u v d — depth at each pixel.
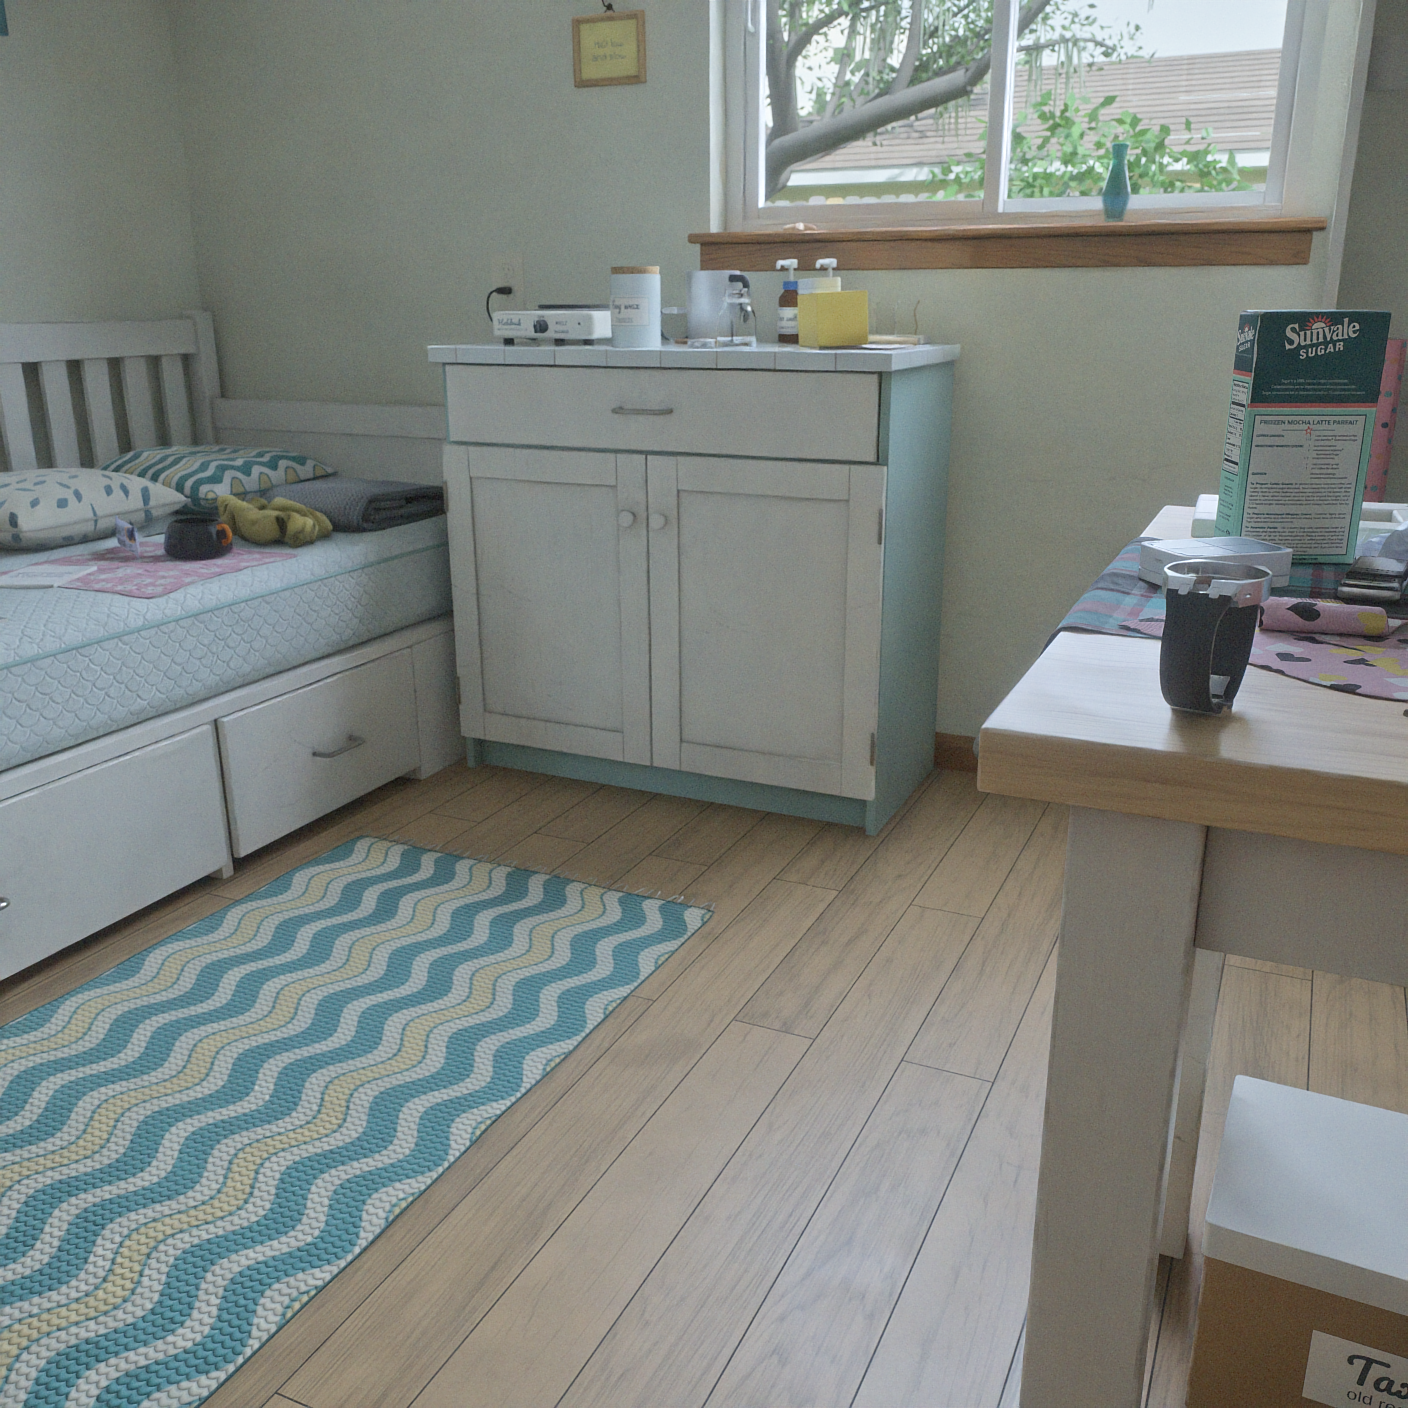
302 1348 1.231
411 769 2.639
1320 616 0.734
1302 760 0.550
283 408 3.133
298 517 2.417
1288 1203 1.120
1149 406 2.375
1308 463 0.913
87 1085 1.638
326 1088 1.629
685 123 2.594
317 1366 1.210
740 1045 1.725
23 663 1.815
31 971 1.923
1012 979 1.888
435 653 2.664
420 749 2.658
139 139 3.017
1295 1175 1.156
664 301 2.718
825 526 2.252
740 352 2.211
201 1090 1.626
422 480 3.026
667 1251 1.353
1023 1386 0.710
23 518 2.331
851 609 2.266
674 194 2.645
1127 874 0.605
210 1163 1.489
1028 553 2.542
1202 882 0.611
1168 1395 1.174
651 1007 1.818
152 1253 1.349
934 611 2.582
